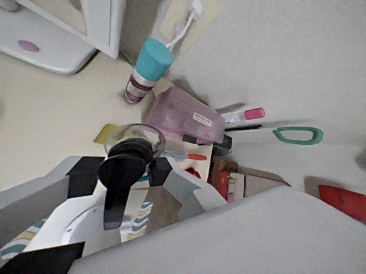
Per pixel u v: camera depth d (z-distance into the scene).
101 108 0.244
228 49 0.252
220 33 0.223
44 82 0.194
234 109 0.531
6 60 0.171
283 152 1.006
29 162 0.172
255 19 0.193
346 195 0.634
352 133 0.574
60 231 0.229
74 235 0.211
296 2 0.166
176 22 0.213
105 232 0.205
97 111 0.238
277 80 0.316
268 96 0.393
